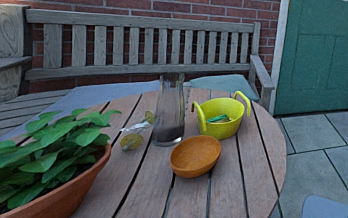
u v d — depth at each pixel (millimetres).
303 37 2011
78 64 1431
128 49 1558
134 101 881
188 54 1626
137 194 568
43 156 478
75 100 1323
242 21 1773
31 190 494
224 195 575
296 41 1988
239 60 1846
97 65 1458
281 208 1316
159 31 1538
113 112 562
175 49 1591
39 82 1477
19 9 1325
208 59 1681
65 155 535
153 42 1547
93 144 537
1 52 1340
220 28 1667
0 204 510
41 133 501
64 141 493
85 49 1427
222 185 598
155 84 1508
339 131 2044
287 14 1889
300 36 1997
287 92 2088
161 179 599
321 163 1663
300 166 1609
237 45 1740
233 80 1555
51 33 1376
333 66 2211
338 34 2125
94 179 551
